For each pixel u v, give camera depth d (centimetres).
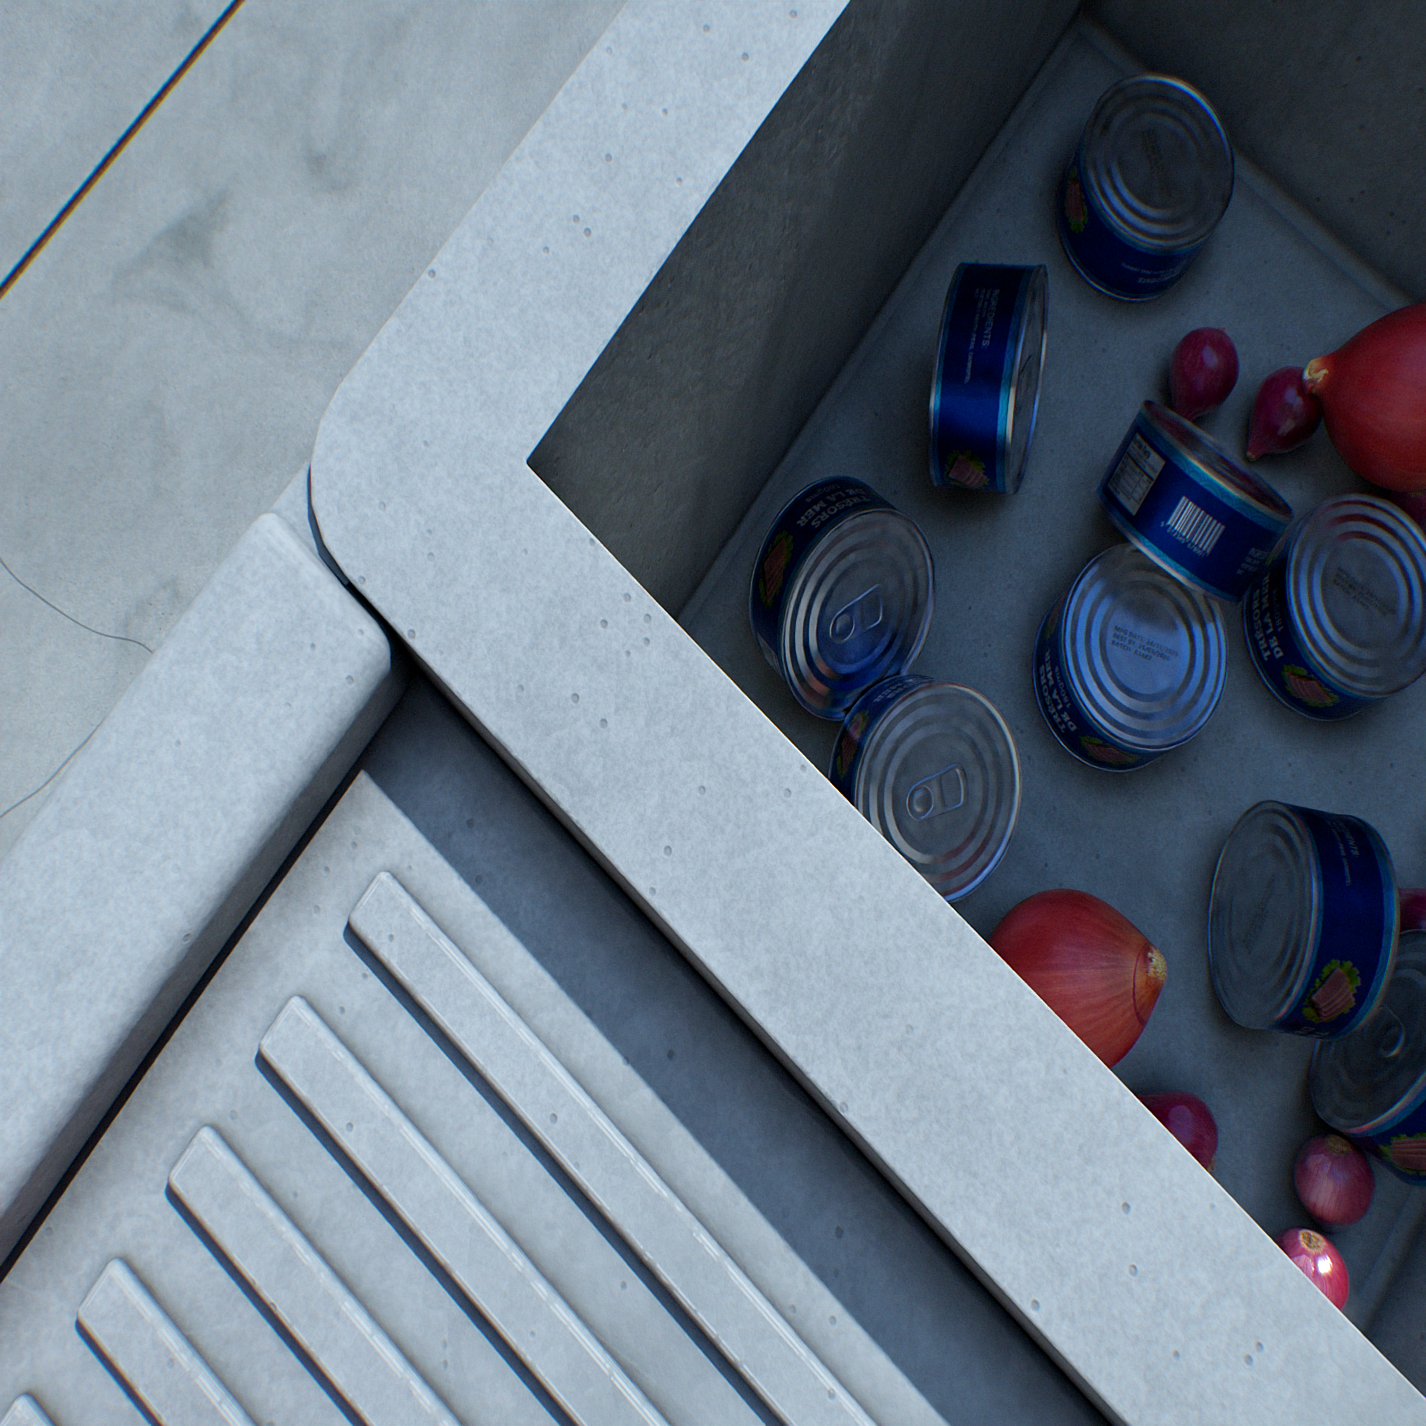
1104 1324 23.3
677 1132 26.7
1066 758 52.1
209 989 27.2
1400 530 50.0
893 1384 25.9
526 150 27.7
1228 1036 50.1
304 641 25.5
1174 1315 23.3
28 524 110.4
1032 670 52.7
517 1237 26.3
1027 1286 23.4
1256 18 52.0
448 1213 25.9
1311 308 56.0
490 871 27.7
